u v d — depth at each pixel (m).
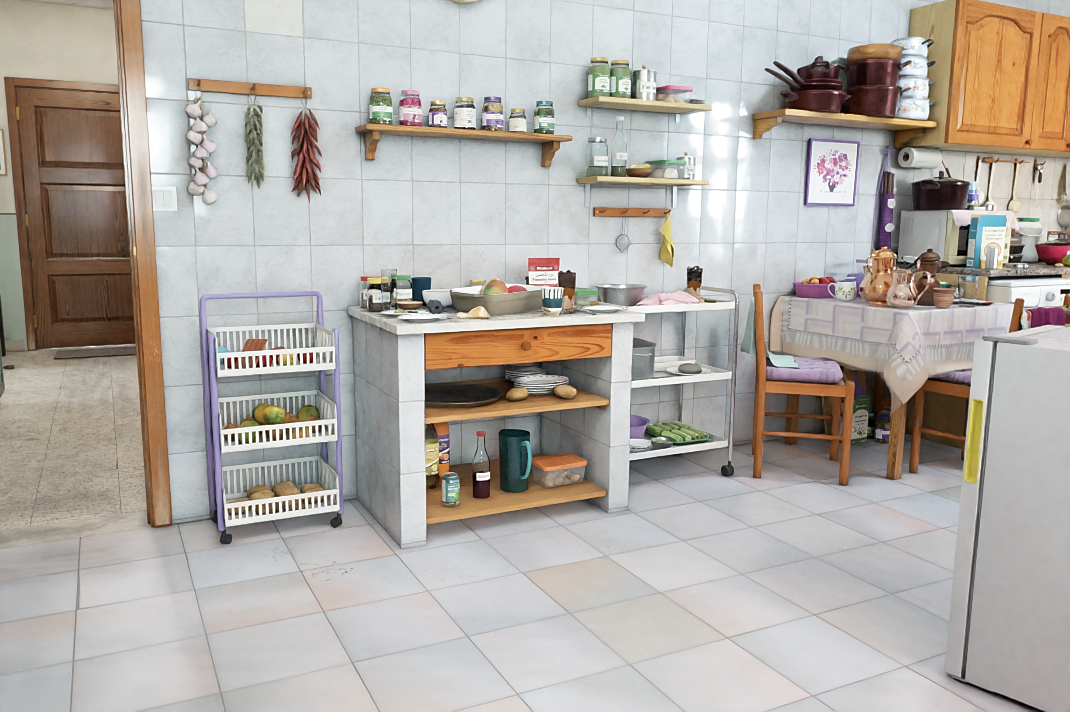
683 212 3.972
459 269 3.510
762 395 3.716
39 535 3.025
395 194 3.342
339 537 3.038
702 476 3.799
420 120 3.232
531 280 3.420
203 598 2.546
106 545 2.942
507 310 3.089
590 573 2.753
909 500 3.503
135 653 2.224
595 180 3.545
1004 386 1.969
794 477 3.798
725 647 2.288
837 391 3.640
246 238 3.116
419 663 2.189
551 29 3.538
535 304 3.206
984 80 4.336
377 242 3.338
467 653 2.242
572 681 2.112
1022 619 1.990
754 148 4.104
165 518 3.119
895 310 3.659
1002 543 2.007
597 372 3.315
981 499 2.049
